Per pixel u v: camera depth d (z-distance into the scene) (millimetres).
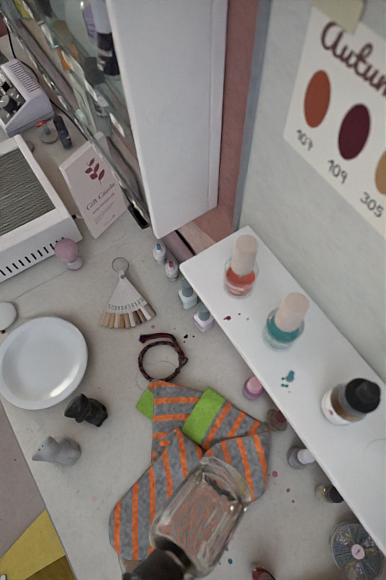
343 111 246
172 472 642
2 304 786
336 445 350
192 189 473
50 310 786
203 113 385
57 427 694
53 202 786
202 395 686
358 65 220
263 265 427
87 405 609
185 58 325
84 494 649
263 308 406
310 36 238
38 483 658
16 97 946
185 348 742
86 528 628
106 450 675
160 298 786
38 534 1364
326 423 358
